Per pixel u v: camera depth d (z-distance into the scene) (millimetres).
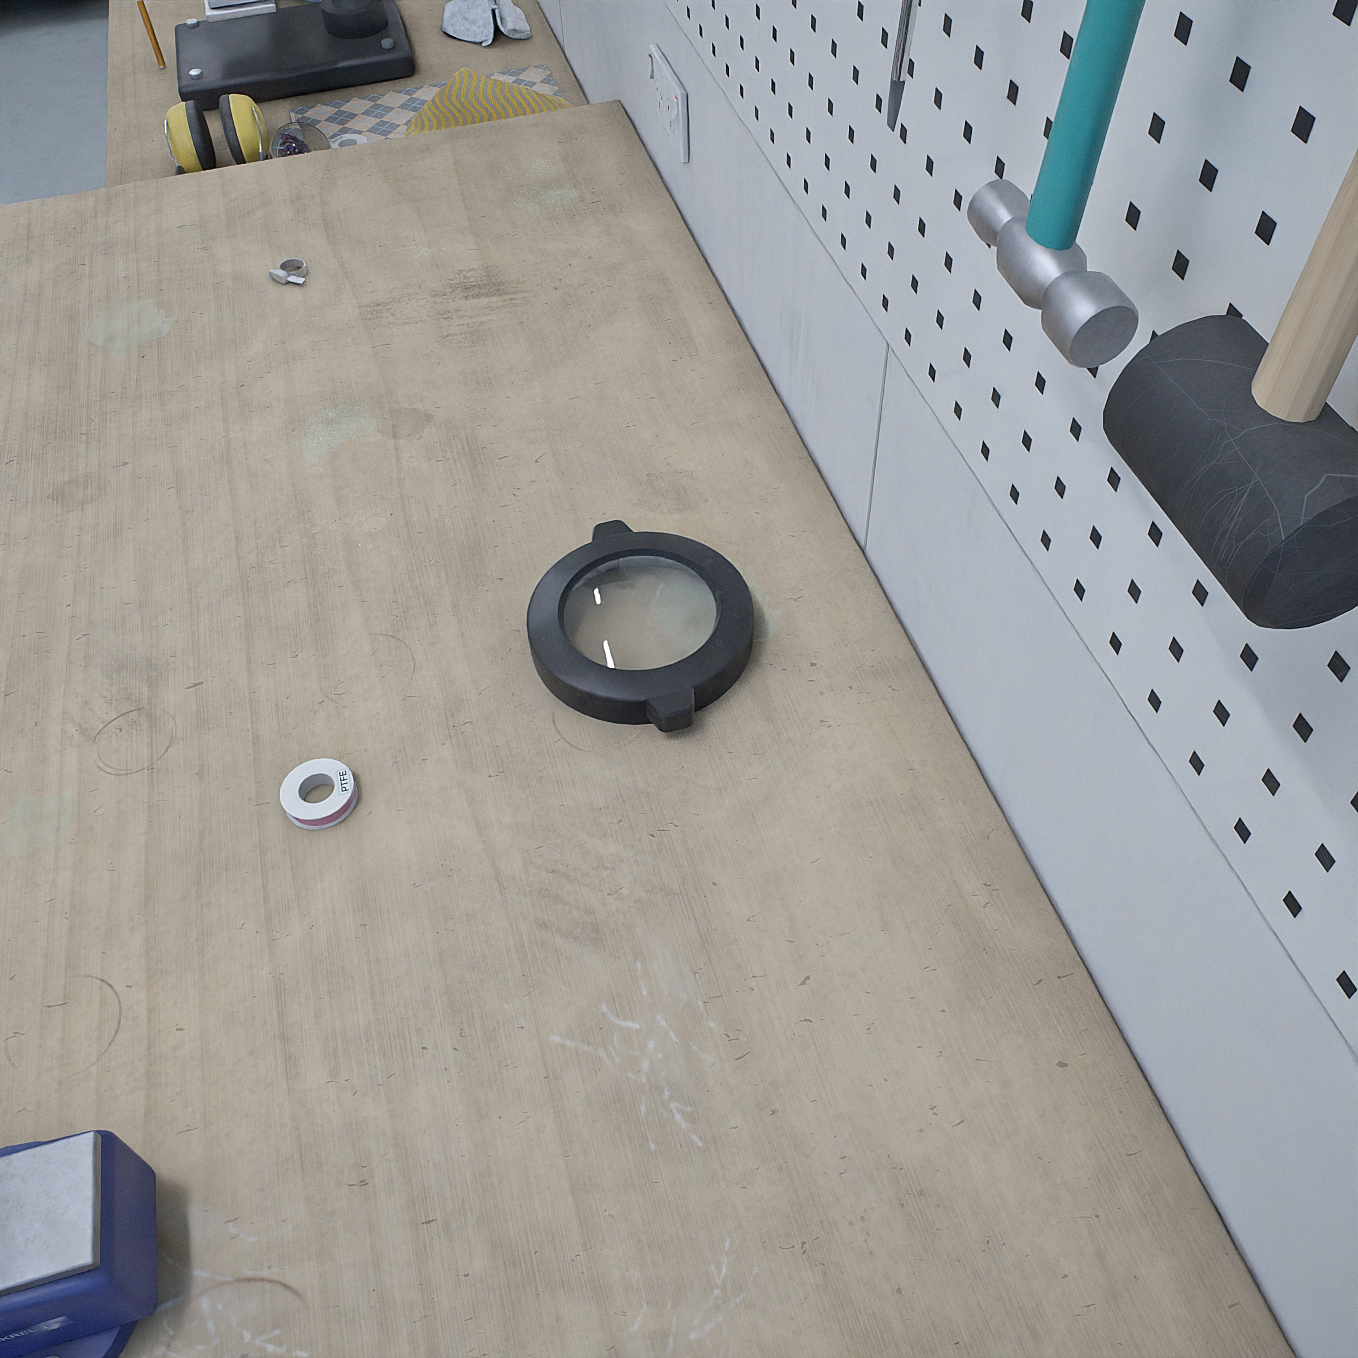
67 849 878
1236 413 382
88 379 1221
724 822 873
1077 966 796
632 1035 777
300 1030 787
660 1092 754
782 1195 713
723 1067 762
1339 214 335
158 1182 730
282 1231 710
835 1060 762
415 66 1837
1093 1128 731
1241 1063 646
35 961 824
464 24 1880
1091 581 630
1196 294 492
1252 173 445
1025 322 633
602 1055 769
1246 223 454
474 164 1456
